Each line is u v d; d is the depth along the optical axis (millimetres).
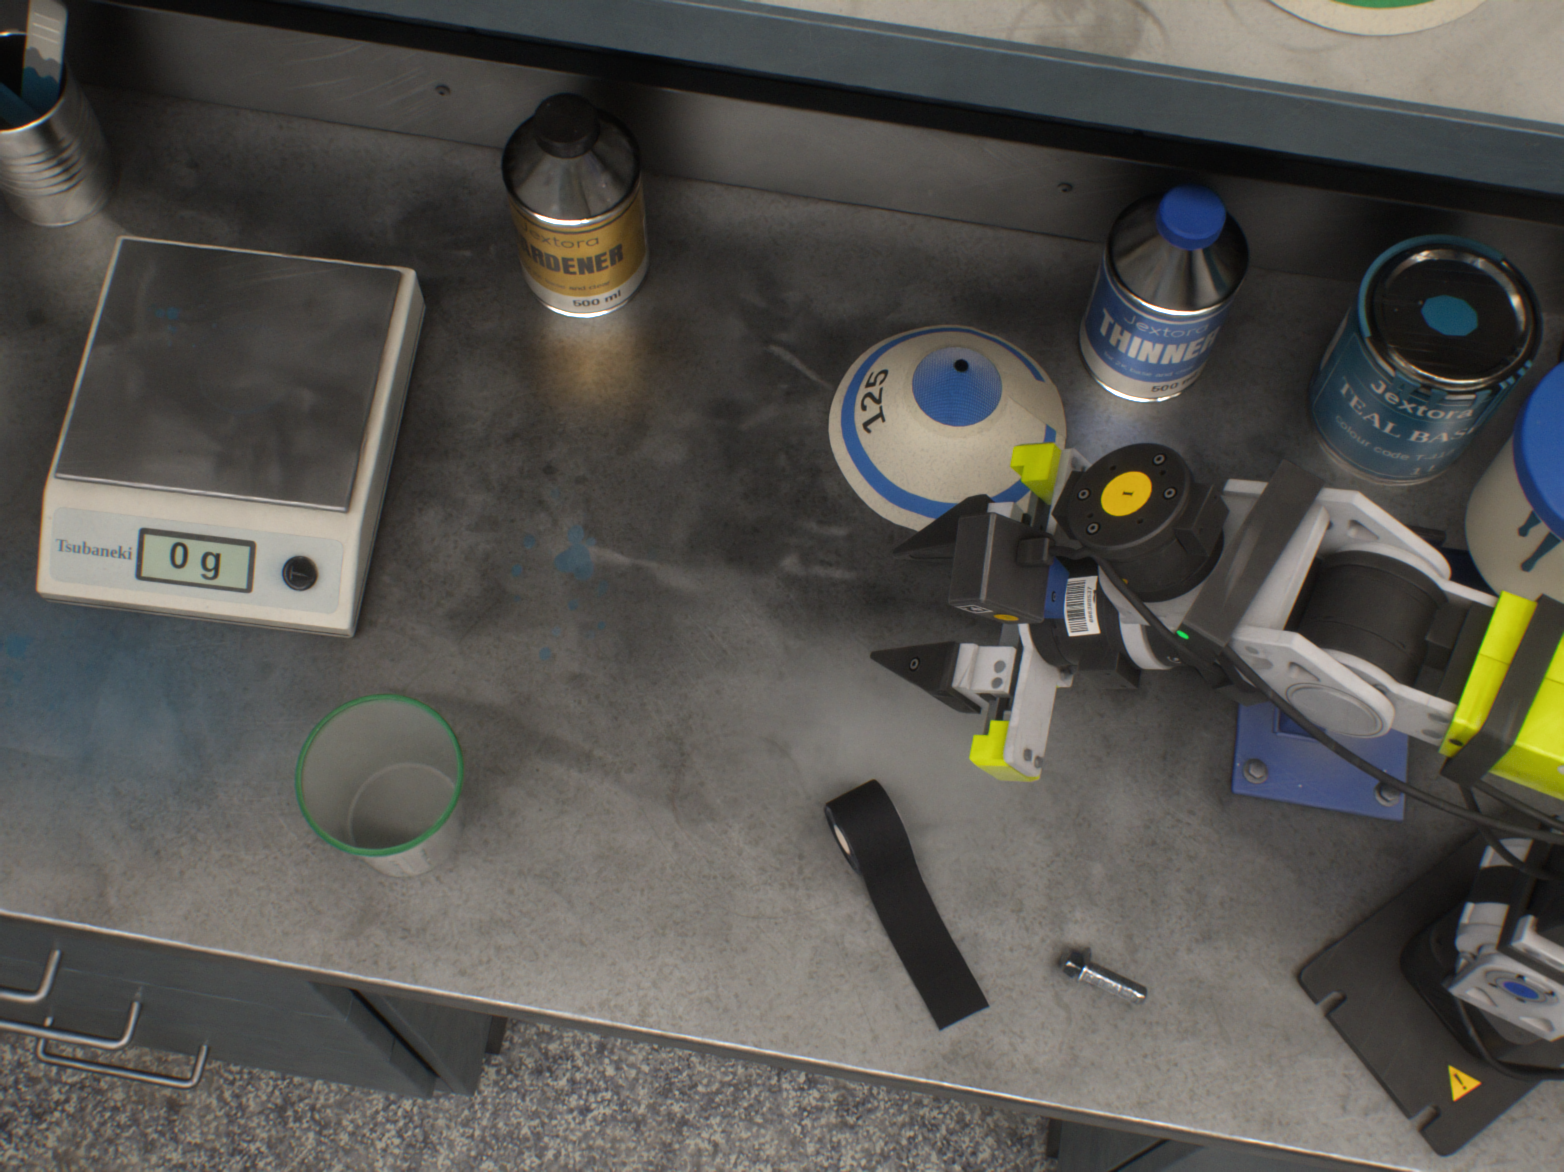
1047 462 991
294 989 1336
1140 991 1167
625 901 1197
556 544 1285
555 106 1214
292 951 1184
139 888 1198
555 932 1189
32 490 1297
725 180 1385
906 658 999
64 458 1239
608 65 1306
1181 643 871
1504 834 1206
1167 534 855
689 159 1369
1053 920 1194
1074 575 950
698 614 1267
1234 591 853
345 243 1369
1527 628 846
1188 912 1197
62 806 1217
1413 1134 1148
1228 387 1332
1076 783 1227
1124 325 1254
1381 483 1304
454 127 1384
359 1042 1529
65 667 1251
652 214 1380
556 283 1312
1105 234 1362
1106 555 867
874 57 906
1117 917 1195
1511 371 1196
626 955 1185
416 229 1374
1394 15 900
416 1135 2015
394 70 1335
